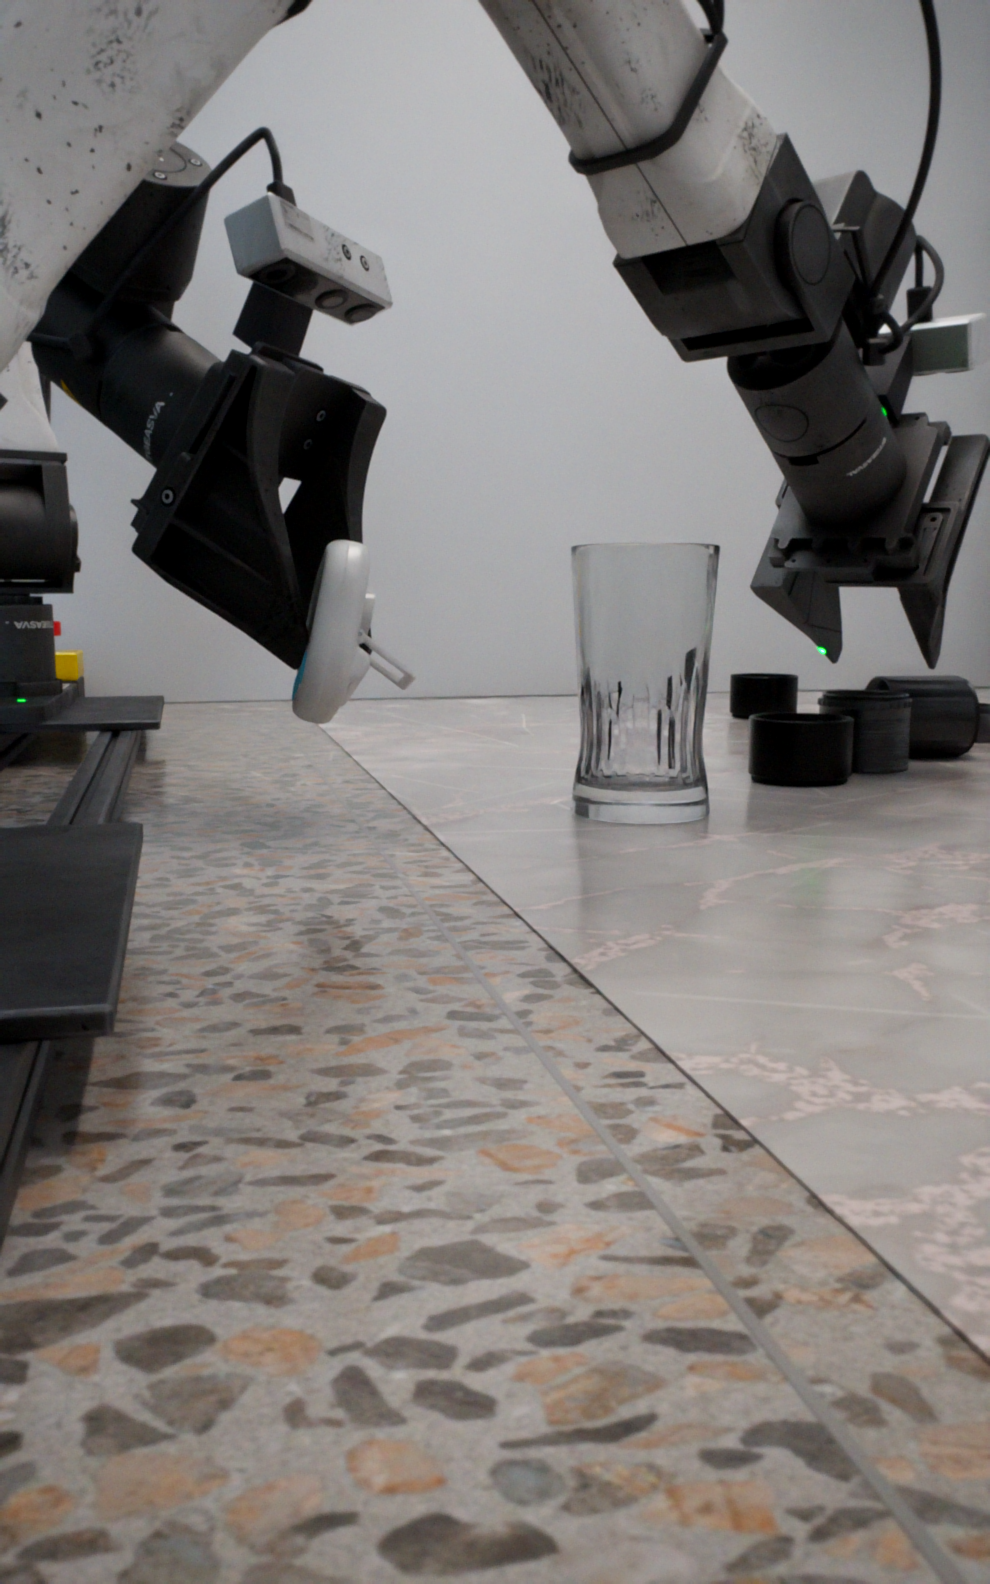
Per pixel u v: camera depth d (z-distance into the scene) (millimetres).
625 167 514
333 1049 286
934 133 488
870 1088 261
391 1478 147
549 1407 160
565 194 1216
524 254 1216
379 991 328
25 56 315
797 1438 154
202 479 535
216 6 351
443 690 1264
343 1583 132
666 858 488
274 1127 244
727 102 513
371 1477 147
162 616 1194
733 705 1039
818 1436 155
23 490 788
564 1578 132
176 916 405
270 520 529
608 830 546
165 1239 202
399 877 460
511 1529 139
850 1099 255
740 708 1032
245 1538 138
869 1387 164
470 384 1224
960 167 1298
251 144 538
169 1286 188
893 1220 206
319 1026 302
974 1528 139
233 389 515
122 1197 216
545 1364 169
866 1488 146
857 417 617
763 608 1324
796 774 664
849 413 613
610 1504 143
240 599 546
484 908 415
